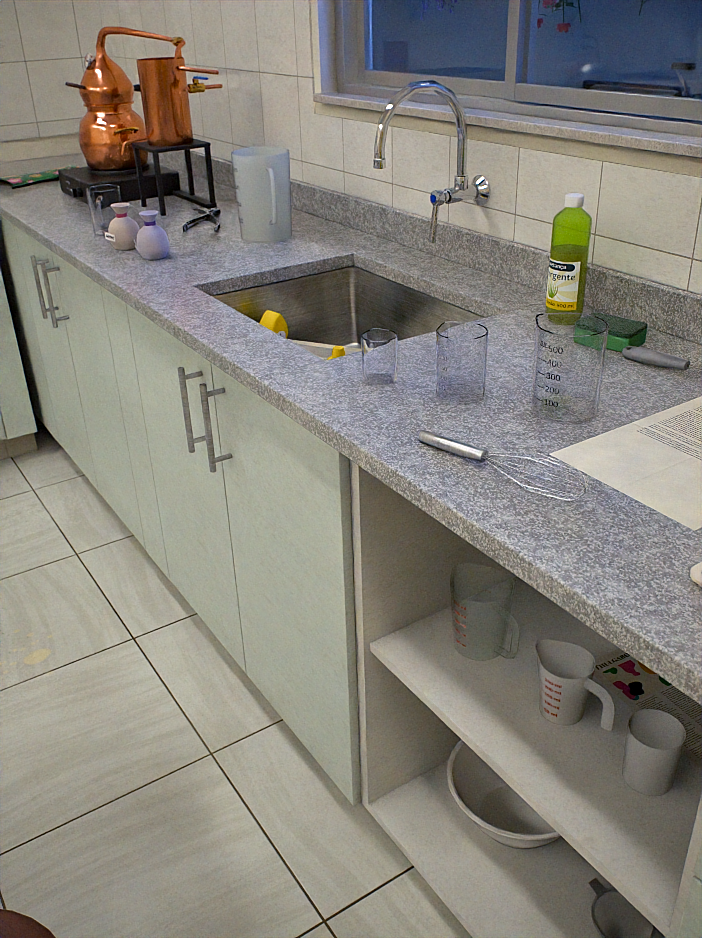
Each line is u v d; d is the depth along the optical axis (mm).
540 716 1222
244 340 1438
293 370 1317
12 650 2120
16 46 3011
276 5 2132
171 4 2614
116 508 2444
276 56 2199
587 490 979
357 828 1638
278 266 1821
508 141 1615
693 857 860
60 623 2206
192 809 1688
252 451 1474
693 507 940
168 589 2318
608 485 987
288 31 2120
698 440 1076
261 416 1399
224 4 2345
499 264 1692
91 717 1913
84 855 1605
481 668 1312
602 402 1182
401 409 1183
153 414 1891
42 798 1723
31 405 2914
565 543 888
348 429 1134
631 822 1063
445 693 1268
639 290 1425
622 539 891
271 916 1488
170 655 2086
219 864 1580
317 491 1303
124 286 1729
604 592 814
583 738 1184
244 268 1816
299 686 1610
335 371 1308
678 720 1207
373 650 1370
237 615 1800
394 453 1071
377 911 1490
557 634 1375
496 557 909
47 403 2844
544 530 910
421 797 1551
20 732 1881
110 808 1696
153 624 2191
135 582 2351
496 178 1660
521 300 1575
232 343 1427
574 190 1508
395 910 1490
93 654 2099
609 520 923
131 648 2113
